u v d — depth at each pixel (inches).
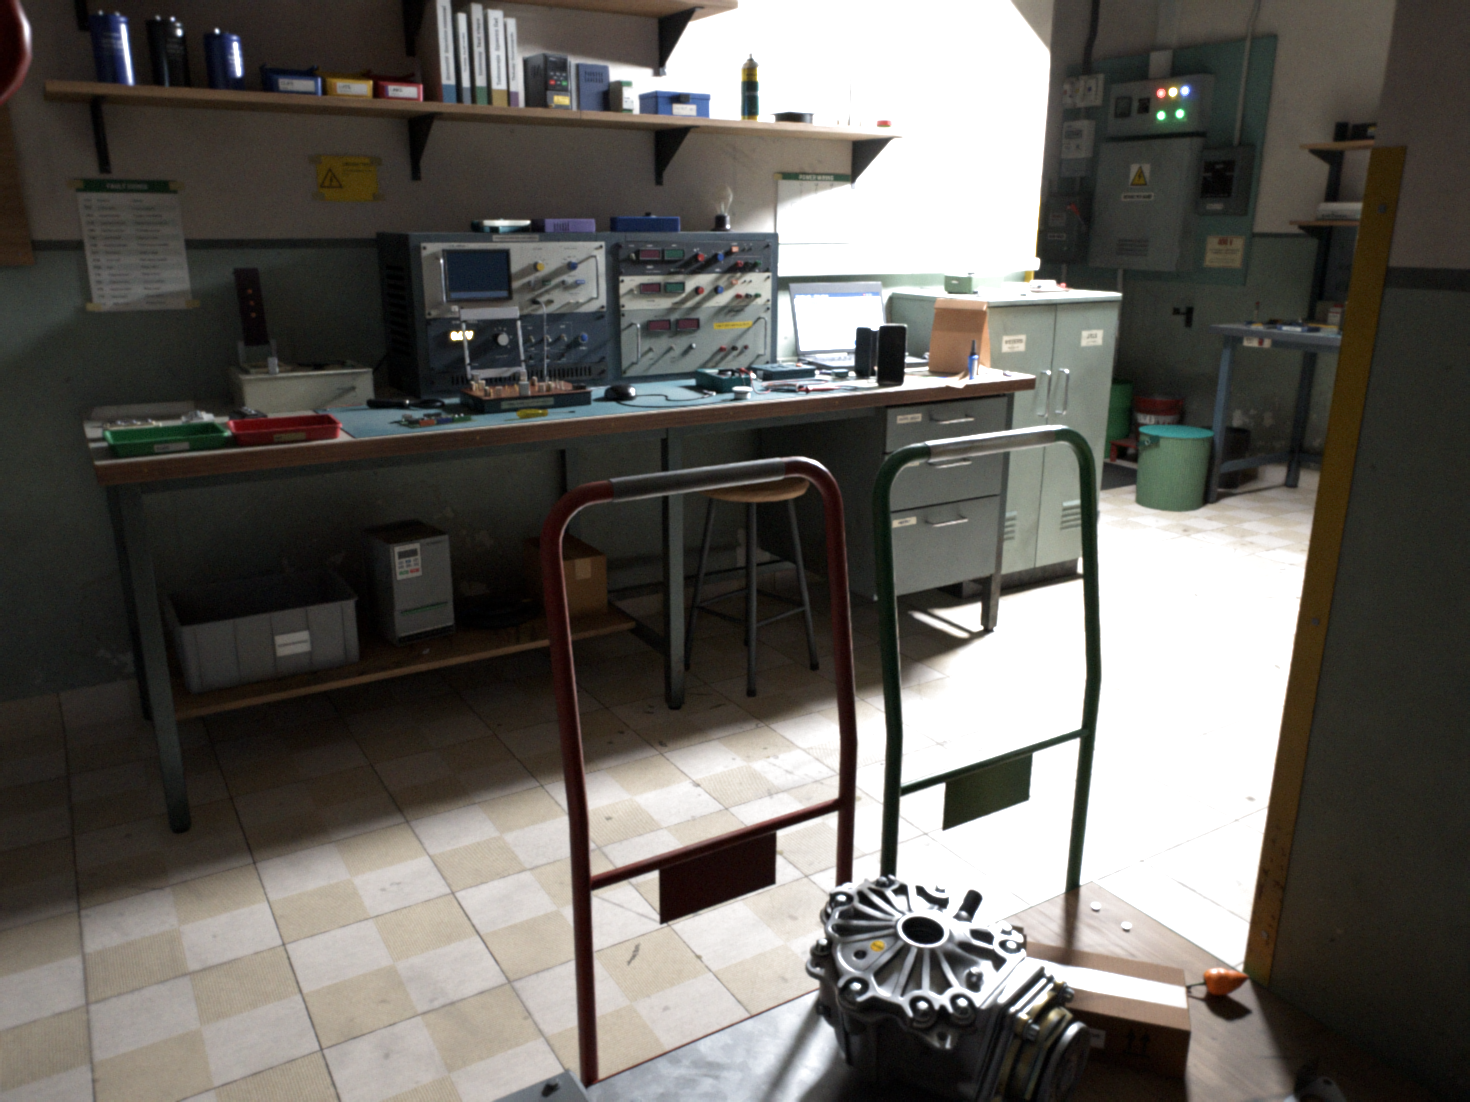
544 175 121.78
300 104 98.76
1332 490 55.92
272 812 94.82
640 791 98.55
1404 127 50.63
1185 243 220.74
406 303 108.22
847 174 142.27
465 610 117.89
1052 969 59.46
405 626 111.08
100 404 104.94
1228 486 210.33
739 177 134.31
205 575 113.54
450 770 102.16
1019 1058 49.87
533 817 94.20
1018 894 83.71
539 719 112.63
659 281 118.86
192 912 81.14
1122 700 117.65
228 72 97.59
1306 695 58.76
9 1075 65.68
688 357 122.95
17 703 107.21
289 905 82.01
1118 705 116.43
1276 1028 59.45
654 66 125.31
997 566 134.60
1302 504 199.47
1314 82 198.88
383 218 114.13
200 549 112.68
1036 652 130.63
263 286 109.80
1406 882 55.69
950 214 152.37
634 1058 67.20
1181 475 191.94
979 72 149.28
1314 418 207.95
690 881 56.90
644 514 138.83
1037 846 90.14
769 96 133.76
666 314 120.25
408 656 109.10
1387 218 51.76
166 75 95.83
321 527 118.46
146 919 80.31
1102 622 140.47
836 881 62.12
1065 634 136.35
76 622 108.39
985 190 154.57
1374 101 190.64
